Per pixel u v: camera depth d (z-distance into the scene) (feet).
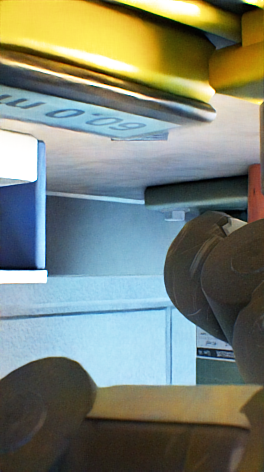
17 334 1.945
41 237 1.165
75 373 0.299
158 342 2.380
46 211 1.963
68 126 0.486
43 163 1.174
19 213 1.189
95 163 1.447
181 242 0.530
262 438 0.225
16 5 0.362
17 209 1.193
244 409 0.239
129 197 2.143
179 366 2.458
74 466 0.258
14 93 0.386
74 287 2.109
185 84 0.456
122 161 1.421
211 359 1.906
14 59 0.350
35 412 0.288
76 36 0.390
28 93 0.386
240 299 0.437
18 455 0.275
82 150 1.286
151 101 0.429
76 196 2.038
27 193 1.176
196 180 1.729
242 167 1.502
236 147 1.253
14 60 0.350
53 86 0.377
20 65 0.353
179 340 2.462
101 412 0.273
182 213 1.830
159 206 1.814
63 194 2.000
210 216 0.543
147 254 2.266
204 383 1.920
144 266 2.253
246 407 0.239
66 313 2.082
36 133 1.119
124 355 2.256
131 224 2.216
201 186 1.703
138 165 1.477
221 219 0.533
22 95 0.391
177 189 1.759
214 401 0.250
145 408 0.264
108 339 2.206
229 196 1.640
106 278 2.210
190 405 0.254
